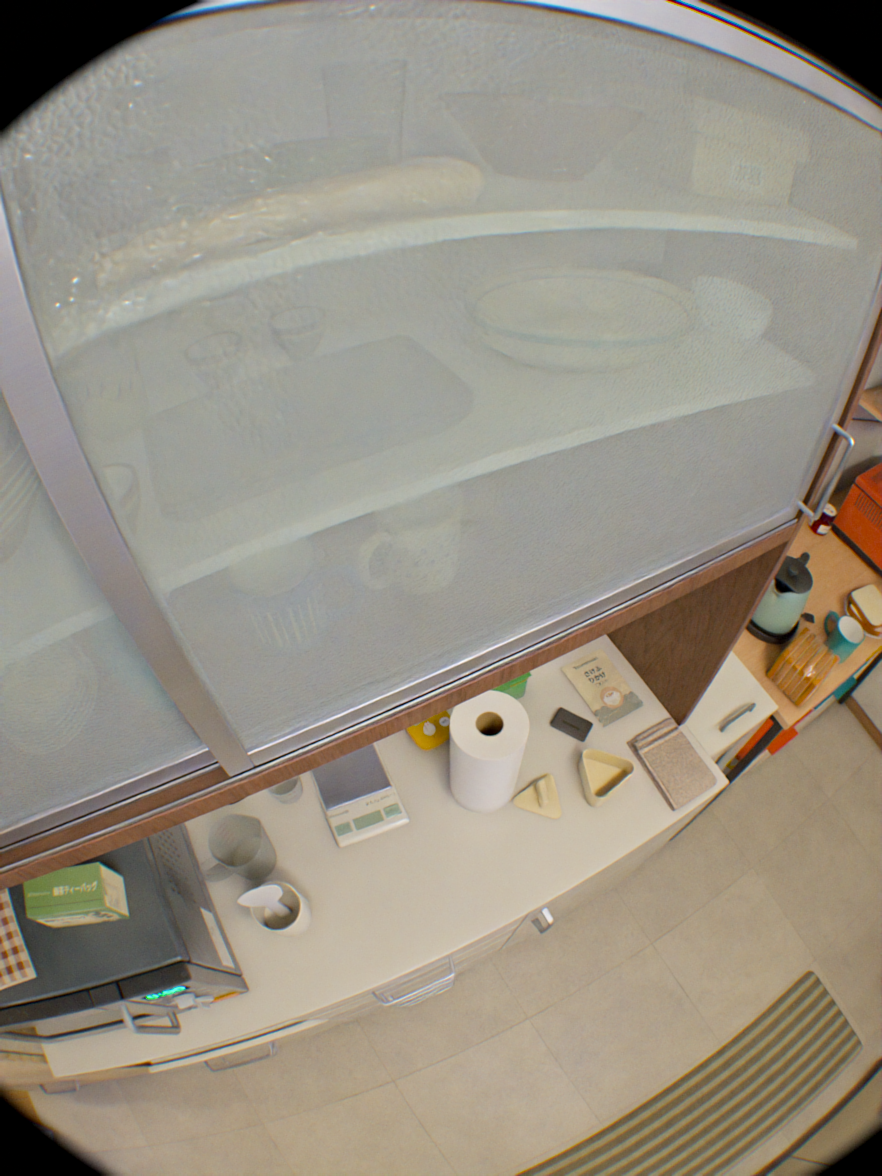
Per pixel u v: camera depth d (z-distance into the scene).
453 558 0.566
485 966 1.580
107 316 0.216
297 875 0.914
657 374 0.508
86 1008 0.522
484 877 0.924
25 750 0.440
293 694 0.516
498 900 0.899
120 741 0.477
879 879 1.653
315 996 0.785
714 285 0.563
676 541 0.639
